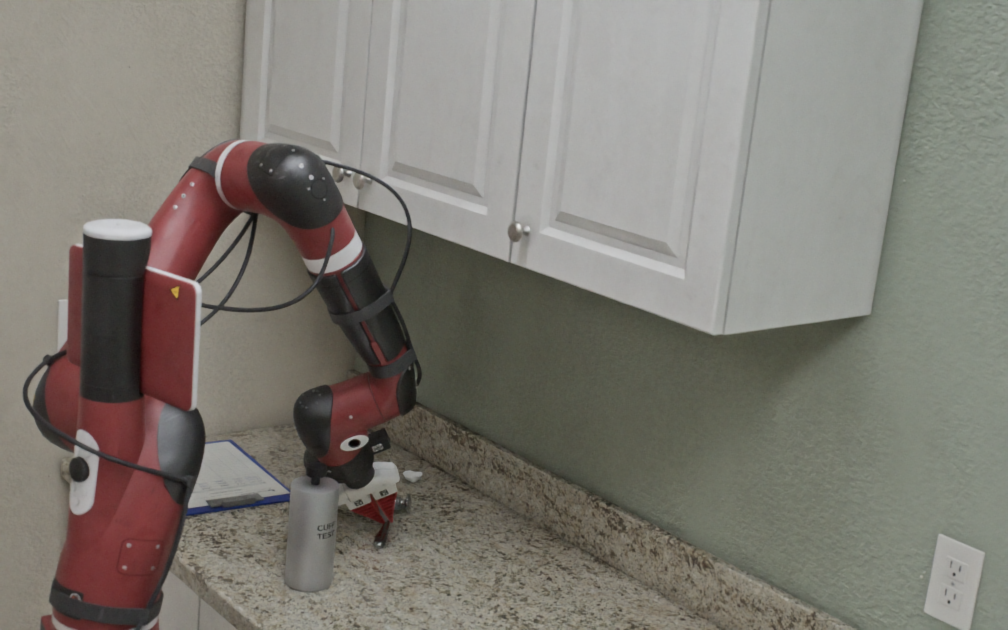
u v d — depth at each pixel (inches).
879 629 76.40
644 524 89.12
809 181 68.75
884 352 74.67
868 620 76.93
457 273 103.71
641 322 88.94
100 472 67.65
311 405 84.46
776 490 81.33
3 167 92.94
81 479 67.70
